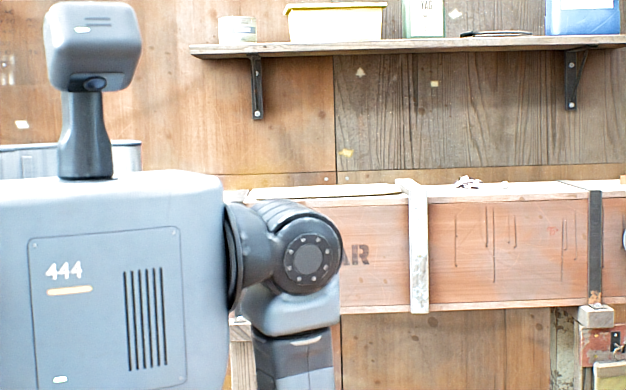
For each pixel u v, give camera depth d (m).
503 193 2.080
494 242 2.083
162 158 2.612
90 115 0.977
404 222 2.074
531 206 2.076
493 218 2.076
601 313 2.055
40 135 2.598
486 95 2.610
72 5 0.908
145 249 0.962
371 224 2.073
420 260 2.066
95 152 0.983
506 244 2.084
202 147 2.610
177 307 0.986
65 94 0.985
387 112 2.610
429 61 2.597
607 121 2.624
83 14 0.907
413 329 2.680
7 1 2.555
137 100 2.592
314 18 2.374
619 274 2.097
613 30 2.404
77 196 0.927
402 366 2.692
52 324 0.926
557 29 2.419
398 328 2.679
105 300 0.946
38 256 0.915
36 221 0.913
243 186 2.625
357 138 2.617
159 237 0.969
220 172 2.619
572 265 2.093
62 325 0.930
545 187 2.190
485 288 2.094
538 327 2.687
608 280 2.098
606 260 2.093
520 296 2.098
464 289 2.094
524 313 2.682
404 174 2.630
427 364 2.693
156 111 2.597
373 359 2.688
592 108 2.620
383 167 2.627
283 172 2.623
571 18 2.408
